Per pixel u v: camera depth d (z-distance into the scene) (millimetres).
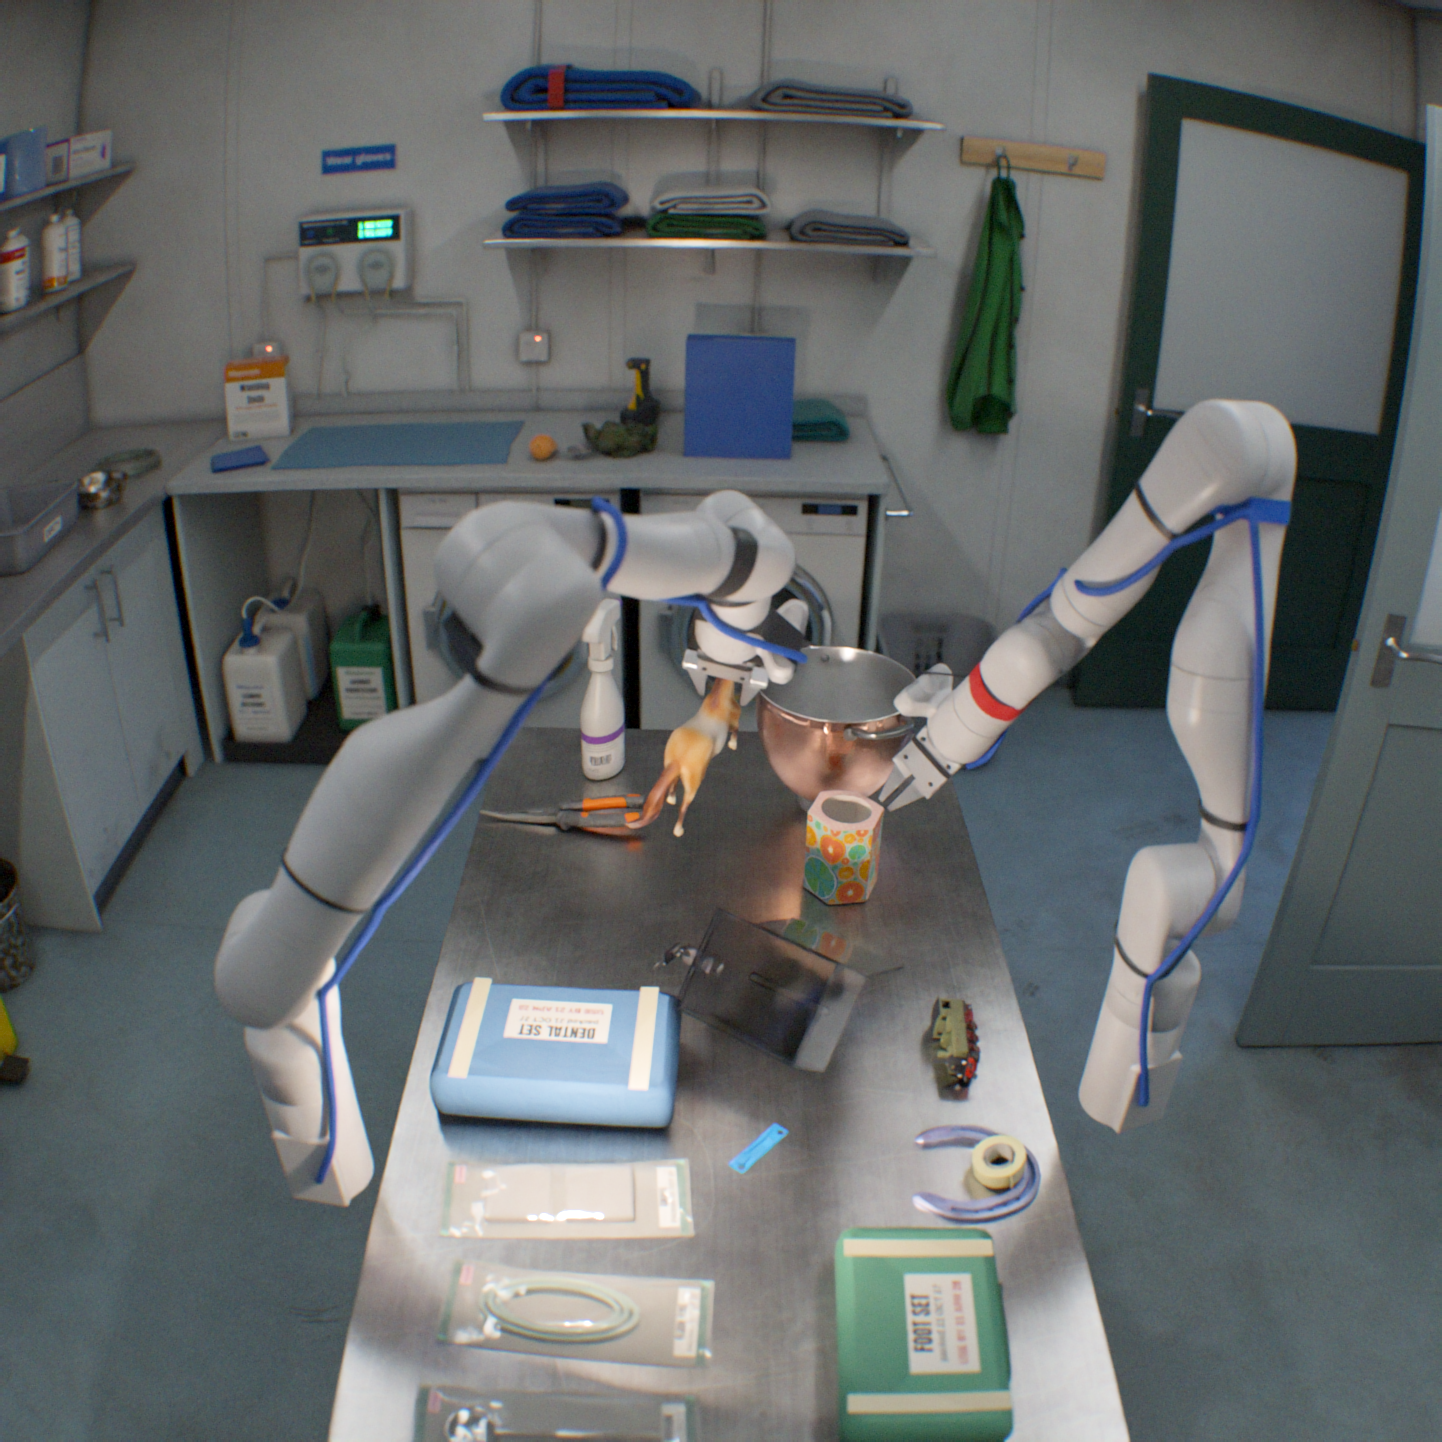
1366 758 2238
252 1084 2397
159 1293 1876
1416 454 1940
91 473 3149
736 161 3311
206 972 2694
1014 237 3320
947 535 3896
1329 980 2508
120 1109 2273
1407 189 3188
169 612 3222
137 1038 2469
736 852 1685
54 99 2823
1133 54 3143
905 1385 926
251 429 3367
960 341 3464
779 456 3255
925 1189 1179
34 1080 2295
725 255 3448
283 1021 982
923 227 3419
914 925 1558
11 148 2439
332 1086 1043
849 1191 1175
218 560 3434
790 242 3155
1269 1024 2577
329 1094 1046
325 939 947
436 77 3136
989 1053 1355
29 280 2803
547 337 3518
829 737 1625
